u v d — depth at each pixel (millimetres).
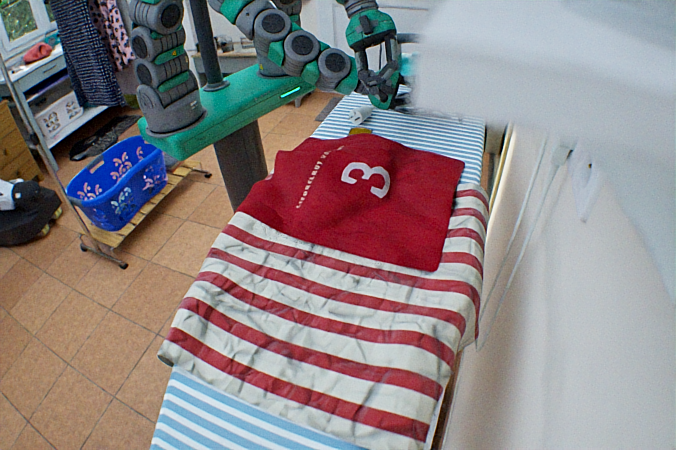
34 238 1936
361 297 481
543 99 70
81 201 1516
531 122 74
